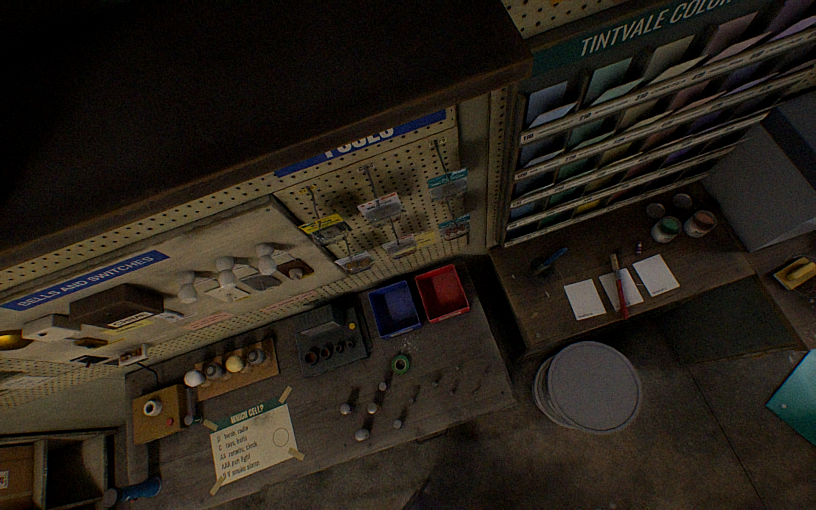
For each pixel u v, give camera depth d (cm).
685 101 97.6
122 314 100.1
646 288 145.3
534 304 149.6
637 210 155.5
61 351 120.2
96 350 127.3
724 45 82.4
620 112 90.5
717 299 167.8
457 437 219.8
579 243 154.7
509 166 100.1
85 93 43.1
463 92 36.7
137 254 87.5
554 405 150.4
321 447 144.4
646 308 143.0
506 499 206.4
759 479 193.0
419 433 140.8
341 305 161.4
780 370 206.7
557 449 210.4
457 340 149.6
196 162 37.4
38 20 46.5
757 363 209.4
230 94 39.7
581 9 67.0
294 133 36.7
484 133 92.0
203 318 129.9
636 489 199.3
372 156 84.7
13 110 44.0
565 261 153.2
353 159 83.6
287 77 39.2
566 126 87.0
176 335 136.2
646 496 197.7
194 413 155.9
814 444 193.4
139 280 97.4
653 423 207.6
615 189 128.0
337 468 224.0
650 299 143.8
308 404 150.2
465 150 95.8
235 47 41.8
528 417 217.6
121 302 94.7
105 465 235.2
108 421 233.0
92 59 44.8
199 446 151.3
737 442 199.3
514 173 99.5
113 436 250.4
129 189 37.6
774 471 193.1
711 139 115.8
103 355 132.7
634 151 112.5
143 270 93.9
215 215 86.5
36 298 91.0
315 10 41.8
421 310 155.5
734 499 191.9
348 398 148.7
